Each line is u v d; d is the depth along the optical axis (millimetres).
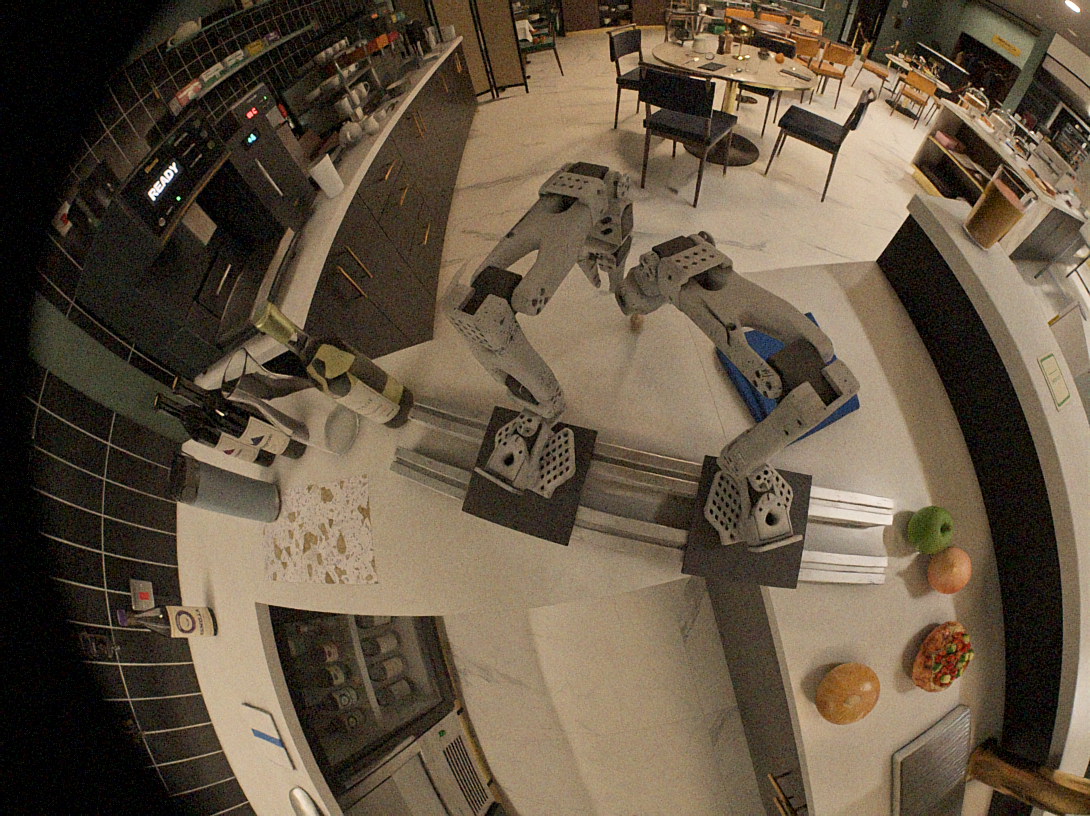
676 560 385
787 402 191
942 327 494
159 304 240
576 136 2268
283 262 579
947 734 251
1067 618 191
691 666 1071
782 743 468
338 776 252
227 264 477
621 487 456
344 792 236
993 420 407
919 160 2184
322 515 414
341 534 407
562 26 3890
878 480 457
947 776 205
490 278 223
